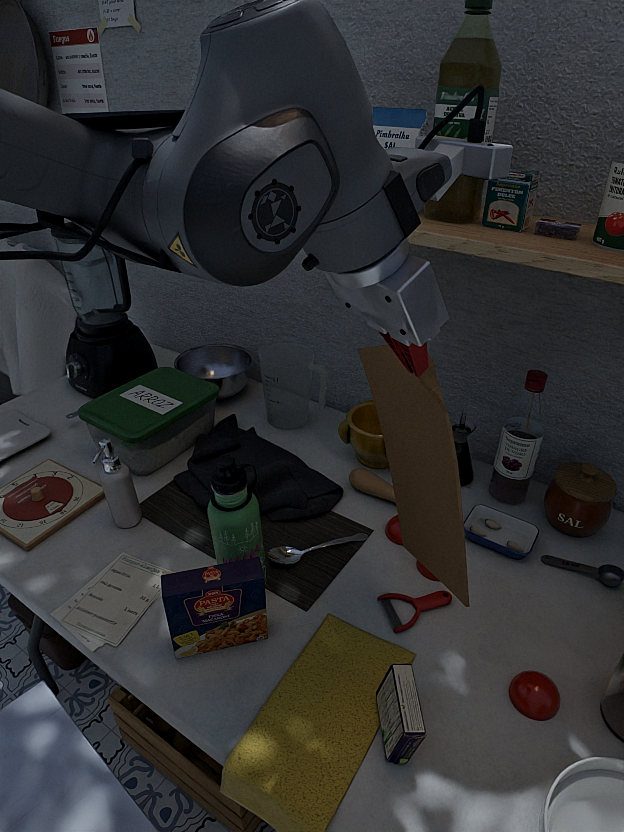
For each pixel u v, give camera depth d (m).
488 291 0.986
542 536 0.945
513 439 0.946
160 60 1.161
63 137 0.329
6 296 1.758
